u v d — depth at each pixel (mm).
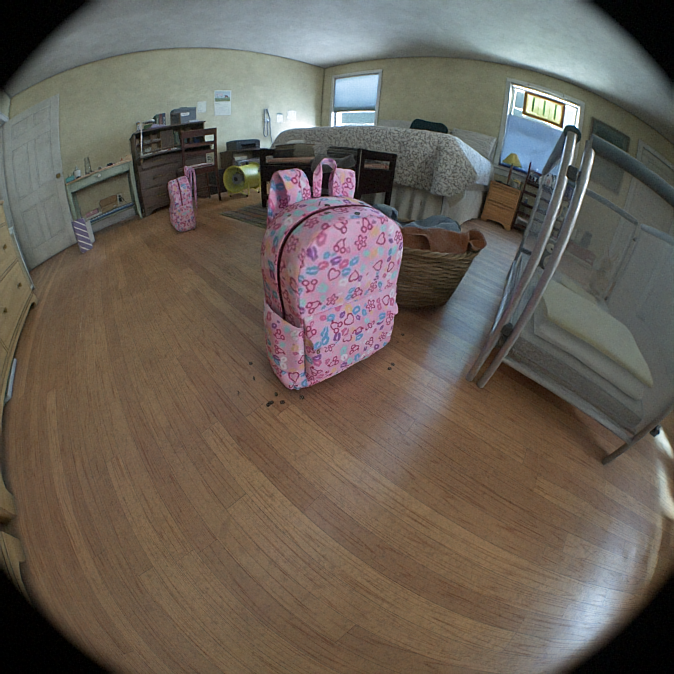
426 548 331
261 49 1925
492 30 806
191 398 558
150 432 462
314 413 568
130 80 1129
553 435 504
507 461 465
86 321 736
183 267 1110
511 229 2515
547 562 240
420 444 515
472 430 540
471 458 481
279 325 505
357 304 547
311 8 991
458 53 1586
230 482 416
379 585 277
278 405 576
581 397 439
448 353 753
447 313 927
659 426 226
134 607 130
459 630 173
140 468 387
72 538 175
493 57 1354
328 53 2253
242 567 284
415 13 935
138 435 447
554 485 390
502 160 2354
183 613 170
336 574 295
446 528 360
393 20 1155
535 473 427
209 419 522
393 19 1134
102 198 1845
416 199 1660
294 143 1603
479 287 1134
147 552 248
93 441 392
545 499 368
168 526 309
